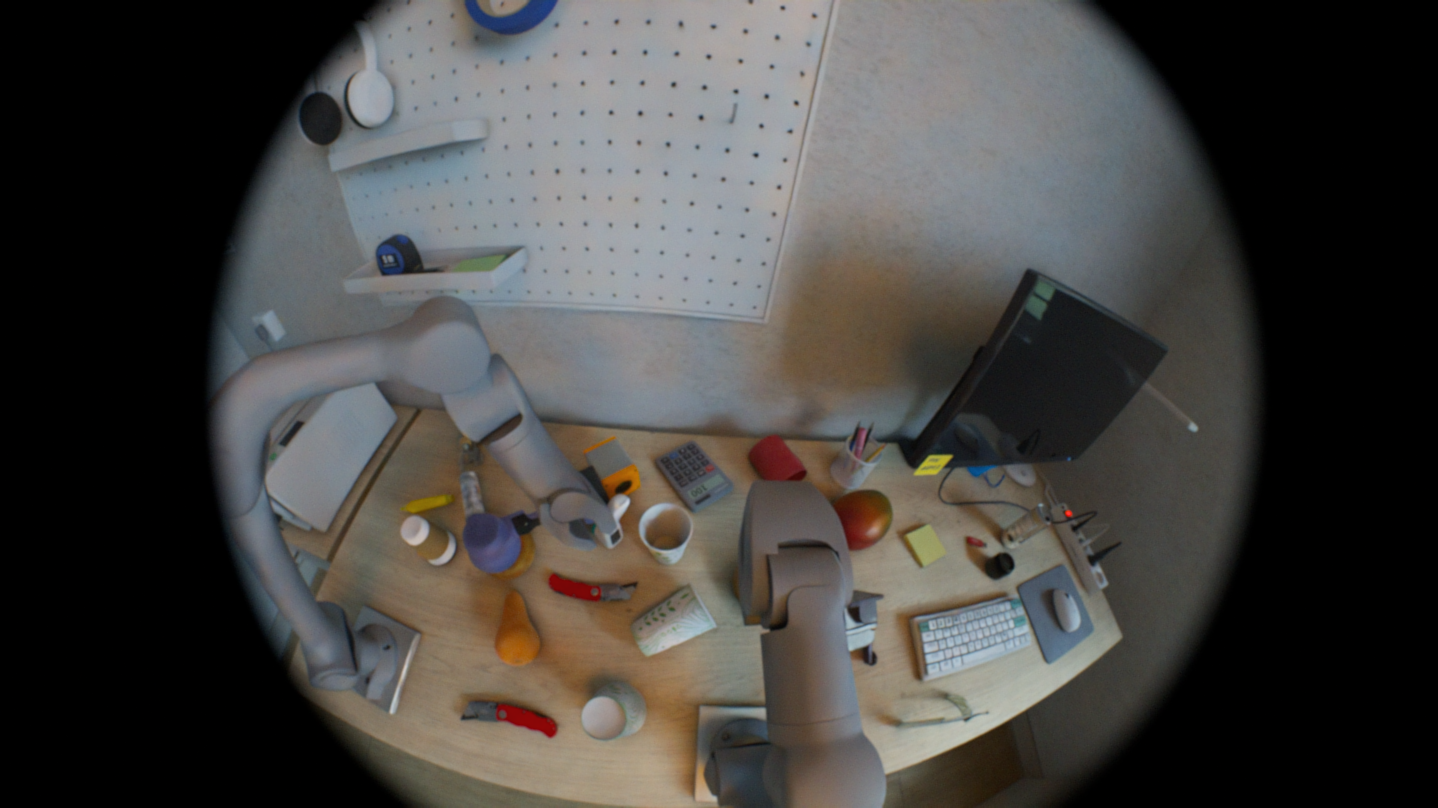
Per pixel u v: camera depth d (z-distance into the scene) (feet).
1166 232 1.213
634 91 0.951
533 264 1.417
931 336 1.957
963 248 1.526
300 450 1.043
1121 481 2.039
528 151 1.048
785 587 0.671
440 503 1.527
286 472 0.926
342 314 1.453
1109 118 0.845
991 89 0.927
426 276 1.062
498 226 1.254
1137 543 1.720
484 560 1.200
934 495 2.233
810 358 2.052
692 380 2.132
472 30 0.633
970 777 1.863
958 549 1.894
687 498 1.910
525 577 1.414
